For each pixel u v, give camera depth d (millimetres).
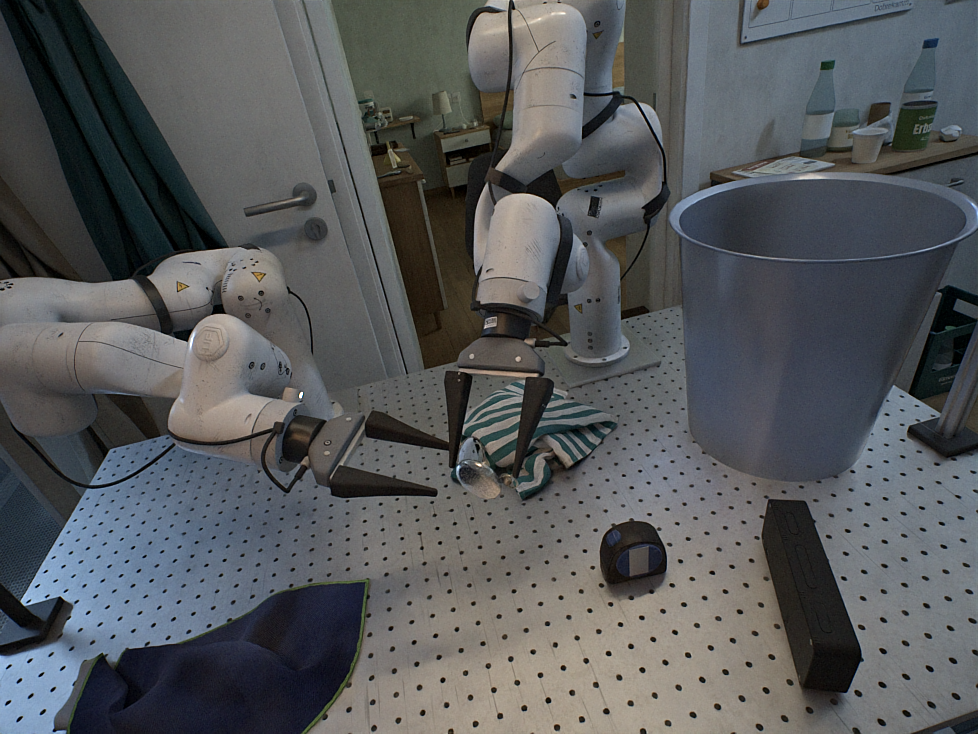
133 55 1008
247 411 555
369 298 1468
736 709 499
